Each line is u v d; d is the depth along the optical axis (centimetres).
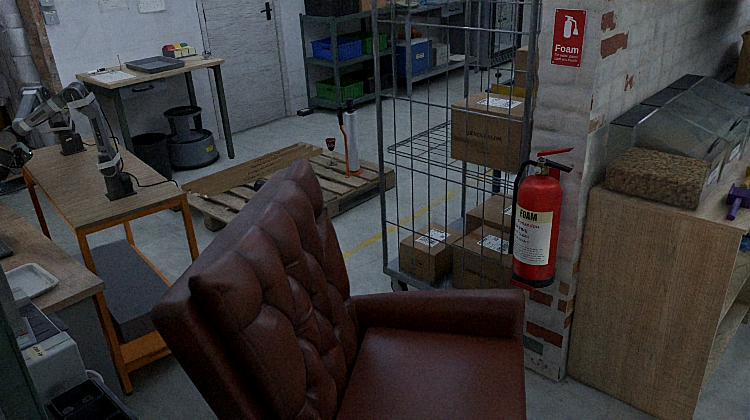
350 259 320.0
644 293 195.5
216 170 449.5
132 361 229.8
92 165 251.7
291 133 522.0
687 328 189.4
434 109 567.3
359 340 195.7
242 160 466.4
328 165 411.6
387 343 184.6
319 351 163.8
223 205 364.0
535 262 195.2
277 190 166.5
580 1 170.1
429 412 155.8
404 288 280.7
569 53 177.6
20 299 143.5
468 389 162.3
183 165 450.5
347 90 559.2
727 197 180.1
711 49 264.1
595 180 199.6
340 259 182.3
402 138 495.5
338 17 522.4
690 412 199.7
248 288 129.7
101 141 209.1
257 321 132.8
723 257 173.6
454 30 705.2
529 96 195.1
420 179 414.8
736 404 213.9
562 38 177.4
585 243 204.1
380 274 304.9
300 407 145.7
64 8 396.5
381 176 259.3
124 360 230.0
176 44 454.3
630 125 181.3
